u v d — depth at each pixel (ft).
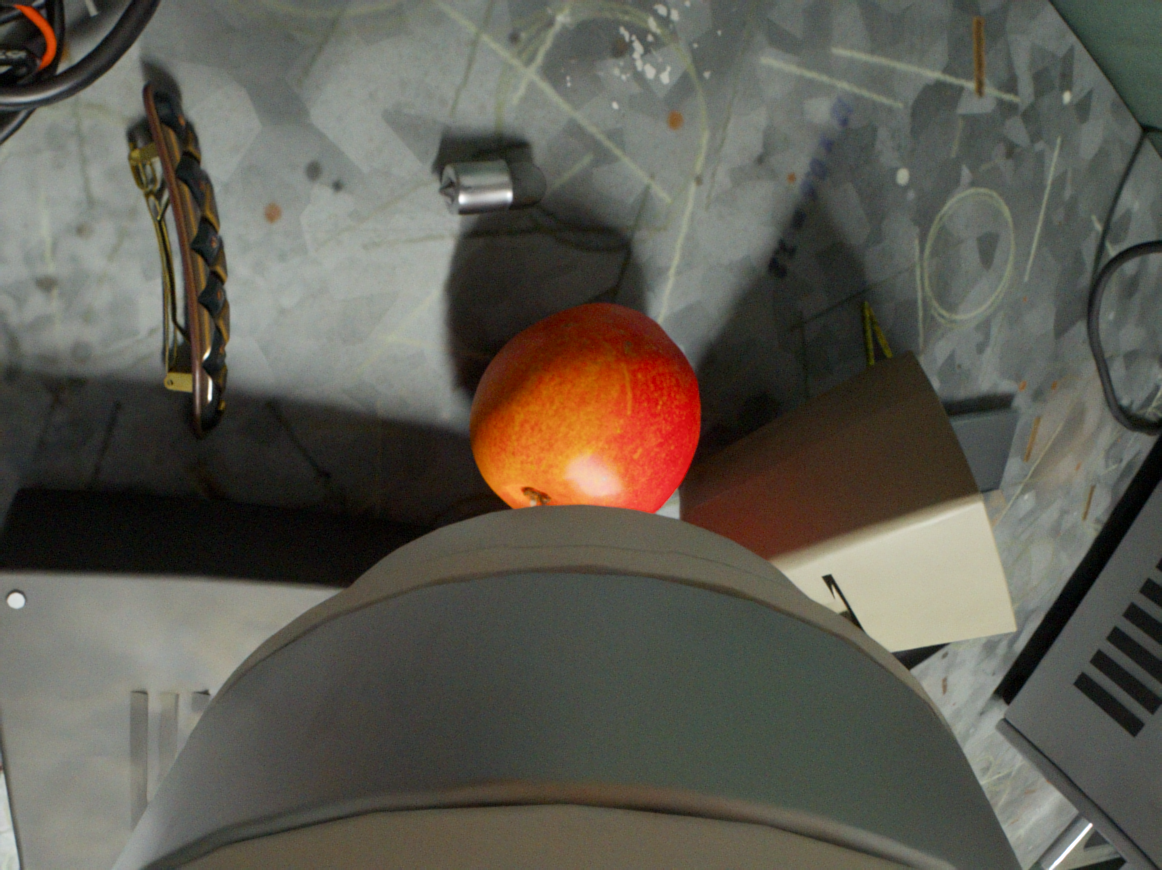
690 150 0.590
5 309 0.494
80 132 0.413
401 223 0.576
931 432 0.633
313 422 0.701
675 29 0.487
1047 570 1.361
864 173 0.646
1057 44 0.538
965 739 1.763
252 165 0.490
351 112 0.482
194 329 0.537
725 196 0.639
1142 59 0.511
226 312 0.566
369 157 0.518
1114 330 0.919
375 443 0.745
